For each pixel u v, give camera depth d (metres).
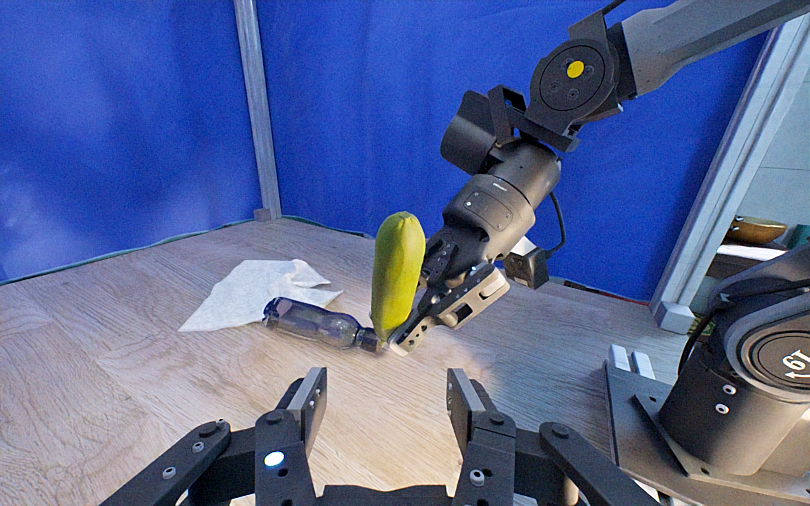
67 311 0.483
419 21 0.621
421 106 0.673
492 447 0.086
